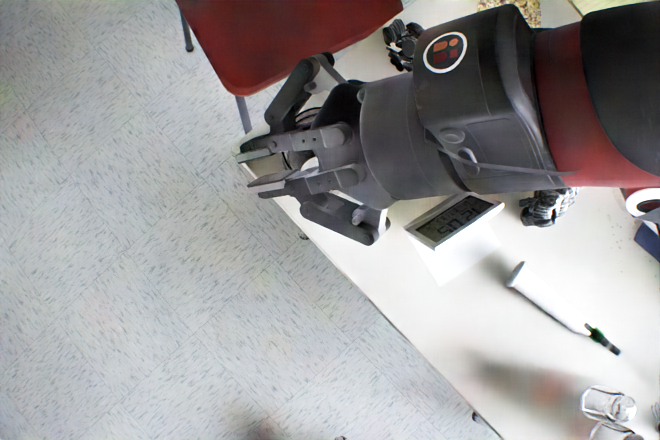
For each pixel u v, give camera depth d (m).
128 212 1.436
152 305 1.391
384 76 0.757
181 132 1.489
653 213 0.248
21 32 1.529
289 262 1.436
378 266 0.704
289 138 0.348
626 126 0.199
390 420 1.368
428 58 0.235
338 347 1.399
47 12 1.548
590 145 0.217
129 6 1.563
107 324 1.372
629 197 0.240
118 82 1.509
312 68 0.315
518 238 0.722
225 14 1.081
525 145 0.234
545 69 0.223
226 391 1.359
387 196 0.328
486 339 0.693
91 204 1.433
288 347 1.392
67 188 1.438
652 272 0.724
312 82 0.326
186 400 1.347
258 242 1.442
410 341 0.688
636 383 0.690
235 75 1.054
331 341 1.402
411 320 0.693
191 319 1.391
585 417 0.677
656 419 0.675
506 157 0.244
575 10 0.806
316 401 1.368
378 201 0.333
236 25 1.077
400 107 0.275
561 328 0.701
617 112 0.199
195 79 1.523
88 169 1.452
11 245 1.394
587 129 0.214
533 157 0.237
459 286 0.705
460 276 0.707
